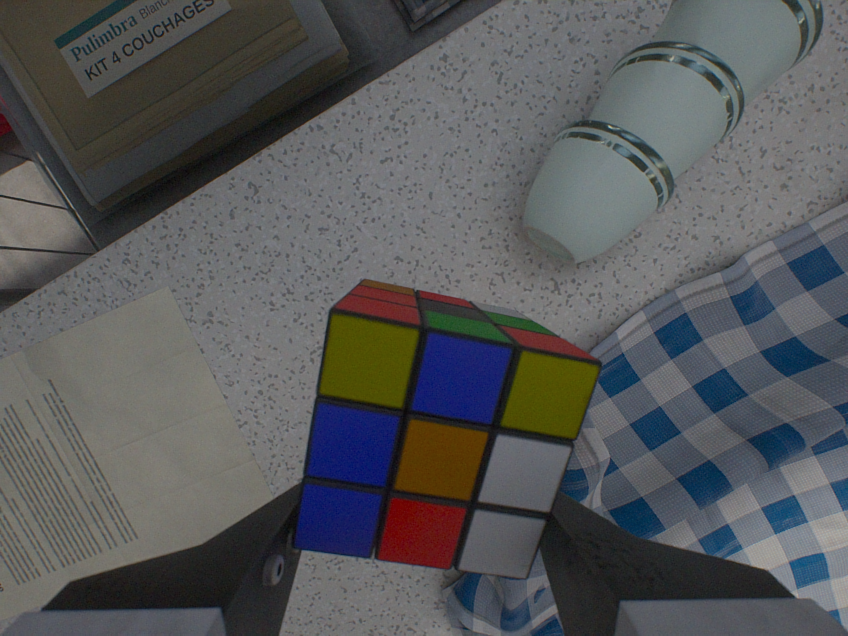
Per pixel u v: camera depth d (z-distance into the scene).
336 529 0.096
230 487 0.233
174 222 0.212
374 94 0.201
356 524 0.096
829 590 0.233
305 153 0.205
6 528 0.240
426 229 0.210
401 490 0.094
